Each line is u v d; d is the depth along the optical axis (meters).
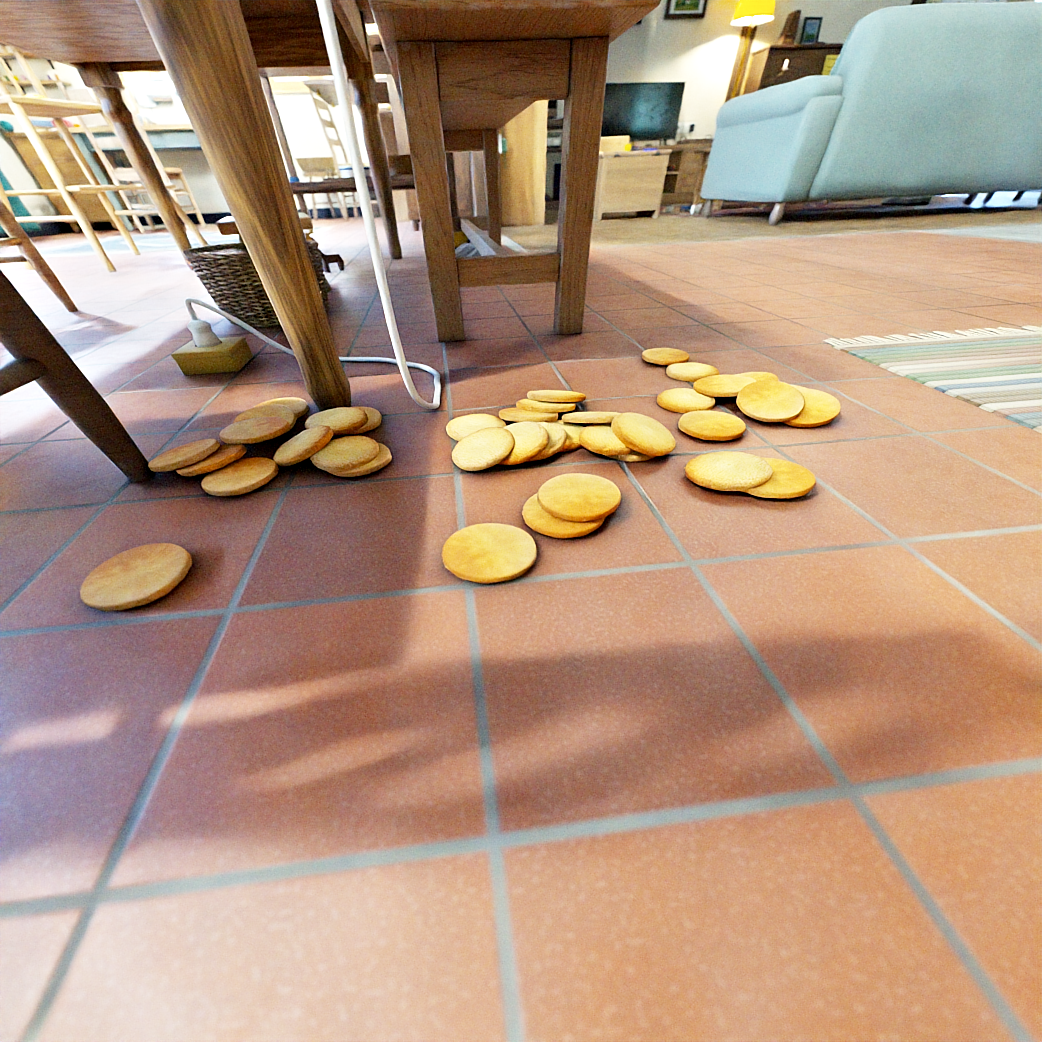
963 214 2.449
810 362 0.659
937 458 0.432
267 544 0.362
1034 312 0.833
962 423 0.488
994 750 0.216
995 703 0.235
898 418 0.503
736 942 0.166
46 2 0.847
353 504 0.404
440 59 0.553
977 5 1.782
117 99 1.357
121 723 0.243
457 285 0.741
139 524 0.390
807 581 0.309
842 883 0.178
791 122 2.067
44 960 0.168
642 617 0.289
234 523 0.387
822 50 3.777
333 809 0.206
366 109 1.425
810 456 0.443
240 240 1.124
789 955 0.162
